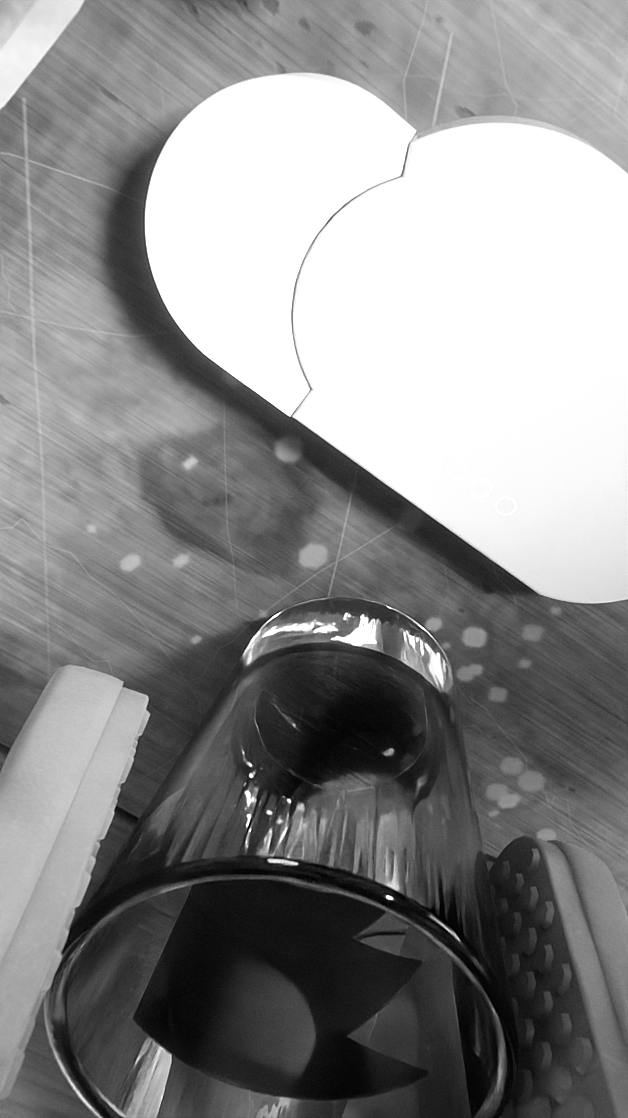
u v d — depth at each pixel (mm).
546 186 103
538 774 155
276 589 144
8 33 88
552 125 110
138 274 124
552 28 107
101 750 97
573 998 98
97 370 131
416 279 109
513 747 154
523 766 155
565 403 114
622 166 112
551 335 110
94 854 93
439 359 113
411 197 105
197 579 145
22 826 83
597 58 108
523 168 102
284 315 112
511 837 162
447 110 112
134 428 134
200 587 146
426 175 104
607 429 115
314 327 112
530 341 111
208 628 149
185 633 150
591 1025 94
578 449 116
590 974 100
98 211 121
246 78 112
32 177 120
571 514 120
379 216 106
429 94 111
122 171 119
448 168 103
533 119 111
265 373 116
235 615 147
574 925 105
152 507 140
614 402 113
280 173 105
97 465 138
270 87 101
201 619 148
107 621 150
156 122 116
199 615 148
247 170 105
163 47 112
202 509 139
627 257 105
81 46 113
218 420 132
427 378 114
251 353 115
